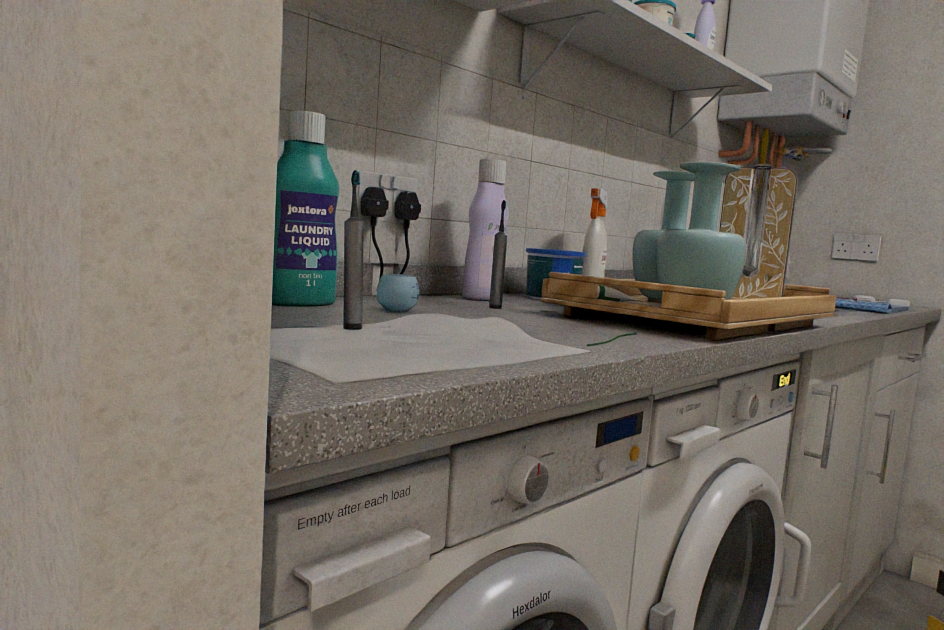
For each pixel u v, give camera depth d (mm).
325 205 1020
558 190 1647
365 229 1240
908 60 2235
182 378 360
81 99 309
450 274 1400
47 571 370
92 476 334
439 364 644
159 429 355
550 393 658
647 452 938
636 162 1890
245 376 387
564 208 1674
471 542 678
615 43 1569
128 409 342
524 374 631
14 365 399
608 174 1796
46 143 344
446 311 1097
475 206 1294
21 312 385
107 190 322
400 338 781
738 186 1254
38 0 344
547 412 739
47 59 338
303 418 453
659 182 1998
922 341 2185
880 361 1774
